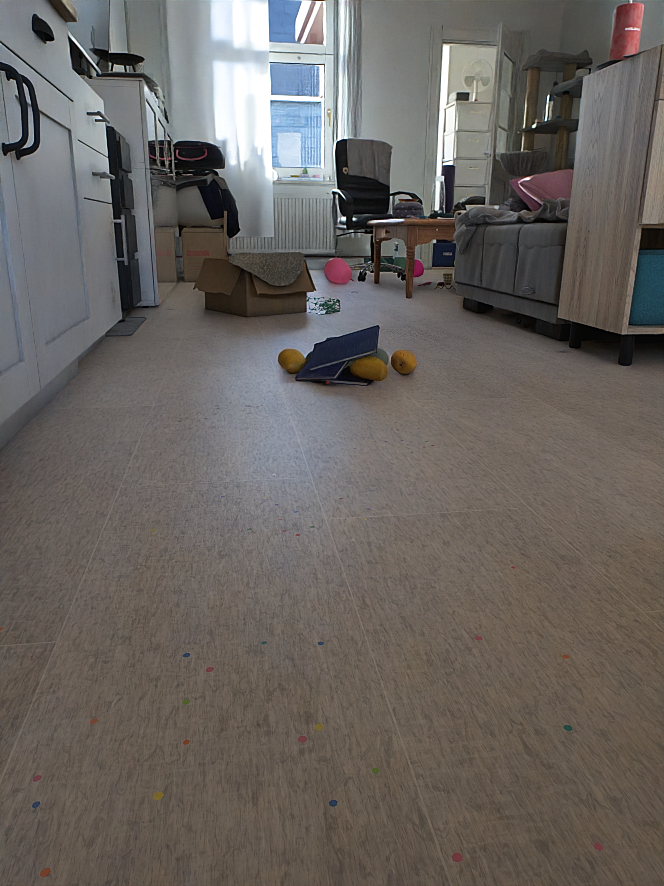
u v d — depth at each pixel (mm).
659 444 1268
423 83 6206
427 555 830
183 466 1133
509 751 518
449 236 3816
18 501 983
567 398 1610
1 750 515
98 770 497
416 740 529
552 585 761
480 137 7144
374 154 5323
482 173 7268
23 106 1084
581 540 872
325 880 414
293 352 1862
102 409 1483
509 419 1428
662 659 631
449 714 557
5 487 1036
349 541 865
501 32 5574
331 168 6498
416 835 445
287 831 448
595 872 420
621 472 1119
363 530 897
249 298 3006
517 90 6337
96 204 2023
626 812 464
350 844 439
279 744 524
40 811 461
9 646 643
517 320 2993
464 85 7140
